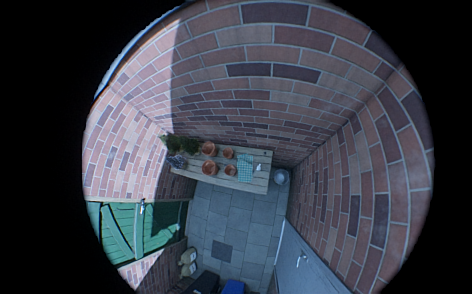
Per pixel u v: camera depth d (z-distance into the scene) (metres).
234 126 0.823
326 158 0.714
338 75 0.258
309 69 0.284
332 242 0.413
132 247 0.480
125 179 0.545
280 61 0.283
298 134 0.769
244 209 1.726
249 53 0.265
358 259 0.208
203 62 0.296
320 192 0.724
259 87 0.430
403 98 0.110
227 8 0.099
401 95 0.114
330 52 0.189
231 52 0.262
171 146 1.049
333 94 0.354
